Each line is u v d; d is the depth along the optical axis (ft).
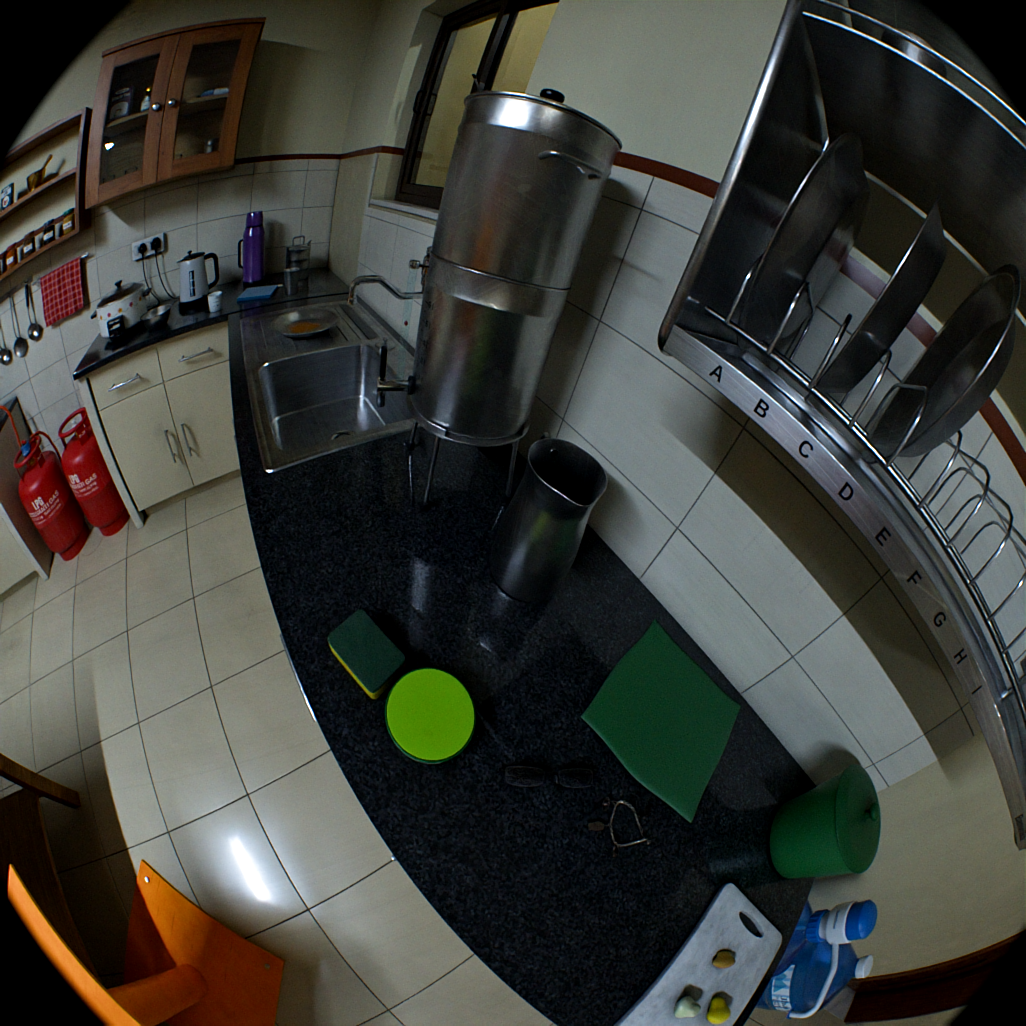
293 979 1.242
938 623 0.429
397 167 3.181
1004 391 0.412
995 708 0.252
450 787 1.181
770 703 1.689
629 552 2.230
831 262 0.663
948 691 0.780
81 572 2.519
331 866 2.332
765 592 1.598
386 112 2.557
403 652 1.493
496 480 2.435
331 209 4.352
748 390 0.708
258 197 3.273
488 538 2.081
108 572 2.854
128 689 2.253
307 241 4.476
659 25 0.723
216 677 3.039
